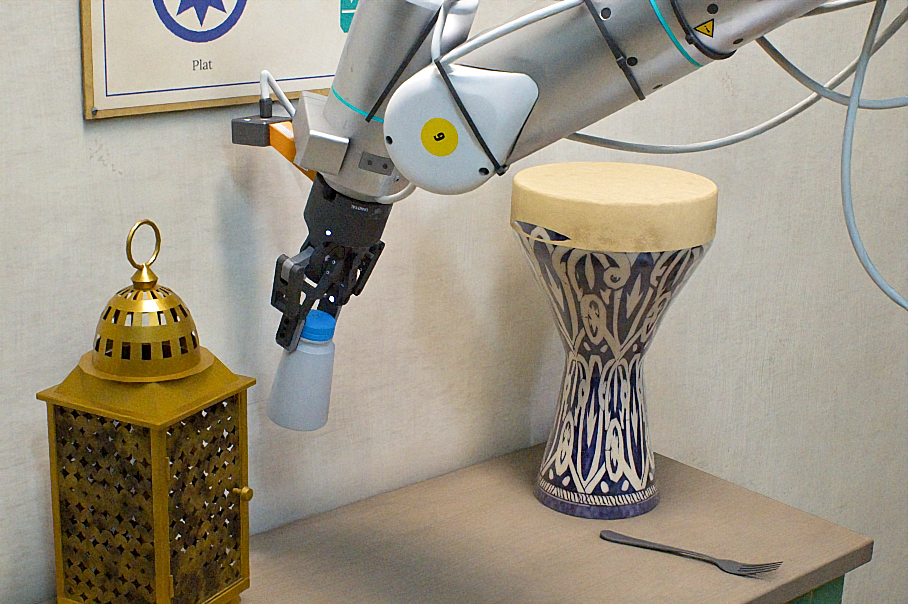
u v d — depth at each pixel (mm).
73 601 1331
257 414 1531
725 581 1481
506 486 1695
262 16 1417
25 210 1306
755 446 2153
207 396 1287
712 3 1043
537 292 1770
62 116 1309
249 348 1505
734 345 2061
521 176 1590
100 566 1305
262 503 1562
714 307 2010
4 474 1351
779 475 2214
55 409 1286
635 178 1597
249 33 1412
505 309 1740
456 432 1733
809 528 1606
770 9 1044
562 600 1434
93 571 1440
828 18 2035
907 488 2488
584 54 1084
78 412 1273
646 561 1520
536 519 1611
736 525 1609
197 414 1278
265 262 1494
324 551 1522
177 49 1364
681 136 1882
